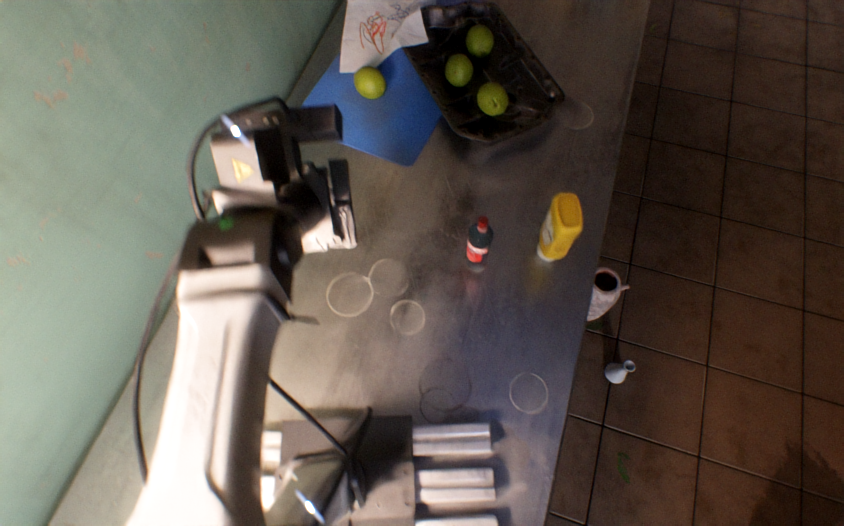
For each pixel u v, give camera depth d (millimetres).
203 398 269
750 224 1715
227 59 800
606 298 1375
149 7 623
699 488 1376
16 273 550
